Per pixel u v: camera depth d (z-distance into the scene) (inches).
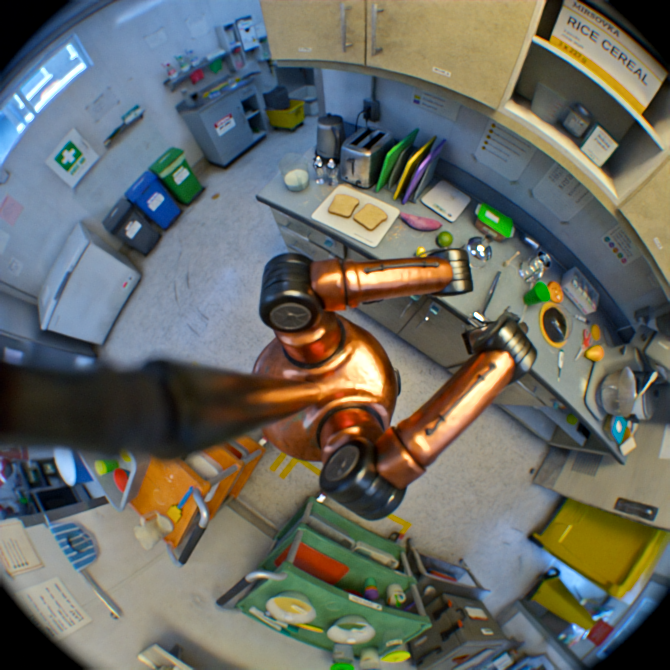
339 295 15.14
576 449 38.61
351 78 27.40
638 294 19.73
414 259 15.92
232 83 56.75
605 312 28.97
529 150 21.43
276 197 37.62
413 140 31.62
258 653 12.15
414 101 26.50
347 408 19.21
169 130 61.63
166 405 2.95
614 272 22.79
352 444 14.14
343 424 16.67
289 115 82.44
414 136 30.40
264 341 68.41
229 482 38.90
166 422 2.85
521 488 52.09
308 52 16.51
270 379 8.34
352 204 35.05
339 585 32.23
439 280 15.99
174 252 79.20
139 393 2.47
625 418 22.16
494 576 42.65
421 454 11.31
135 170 61.18
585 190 18.65
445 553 48.80
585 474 33.33
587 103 8.25
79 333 56.80
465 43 8.60
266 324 15.84
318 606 21.08
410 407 61.92
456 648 12.38
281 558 34.30
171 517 24.93
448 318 36.59
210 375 4.21
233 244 77.62
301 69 84.01
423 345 55.08
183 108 58.29
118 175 55.55
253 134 86.12
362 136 32.20
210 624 14.34
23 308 34.68
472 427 59.17
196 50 39.10
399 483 11.43
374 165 32.28
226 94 57.65
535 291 27.15
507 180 28.92
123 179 58.80
